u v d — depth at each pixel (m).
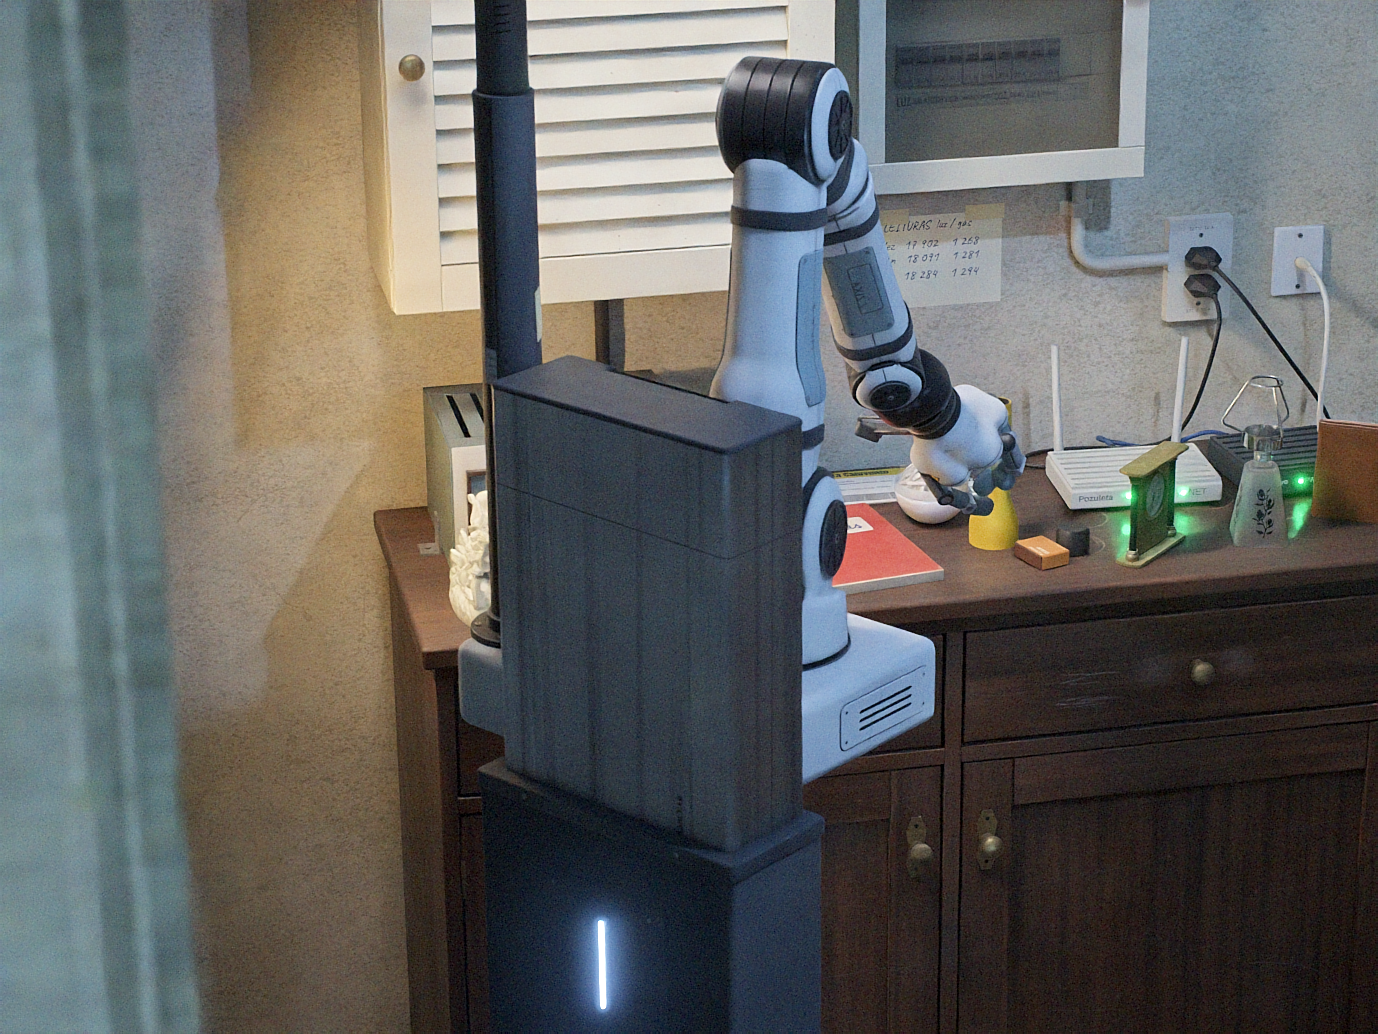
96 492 0.877
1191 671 3.534
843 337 3.121
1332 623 3.571
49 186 0.834
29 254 0.834
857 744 2.924
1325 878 3.689
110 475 0.876
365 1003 3.940
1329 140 3.818
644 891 2.846
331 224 3.607
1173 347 3.866
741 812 2.788
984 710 3.520
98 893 0.898
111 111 0.881
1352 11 3.769
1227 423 3.914
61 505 0.858
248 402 3.656
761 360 2.852
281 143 3.565
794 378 2.854
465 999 3.508
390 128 3.358
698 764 2.782
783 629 2.772
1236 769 3.609
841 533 2.933
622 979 2.893
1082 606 3.485
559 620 2.846
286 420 3.673
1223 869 3.657
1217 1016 3.722
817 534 2.887
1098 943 3.656
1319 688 3.596
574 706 2.864
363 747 3.827
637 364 3.736
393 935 3.917
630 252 3.458
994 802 3.560
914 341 3.155
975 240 3.768
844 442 3.821
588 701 2.850
